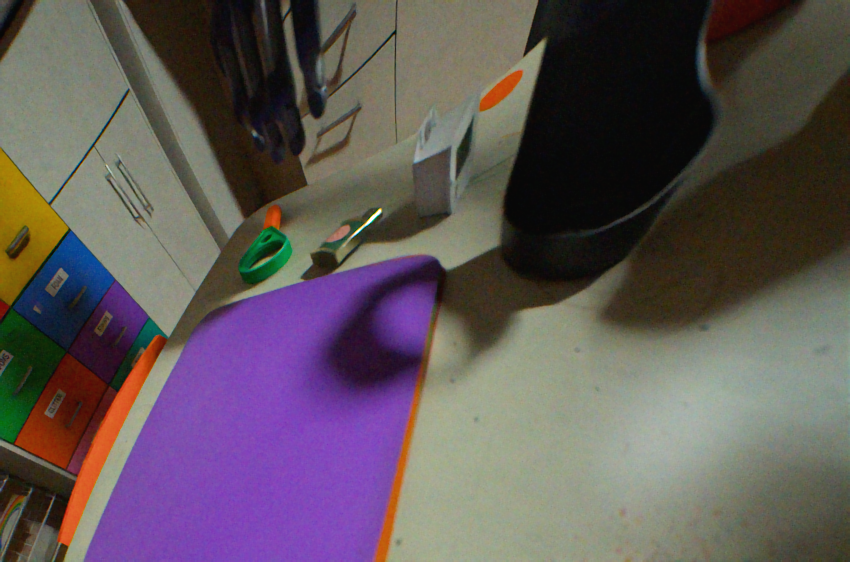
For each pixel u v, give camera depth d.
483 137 0.197
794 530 0.077
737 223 0.108
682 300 0.107
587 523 0.102
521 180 0.130
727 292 0.102
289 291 0.210
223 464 0.175
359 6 0.759
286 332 0.193
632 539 0.094
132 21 0.895
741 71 0.129
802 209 0.102
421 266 0.164
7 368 0.793
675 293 0.109
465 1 0.730
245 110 0.161
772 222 0.104
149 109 0.992
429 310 0.150
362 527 0.128
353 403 0.150
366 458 0.138
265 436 0.168
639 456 0.100
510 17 0.734
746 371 0.092
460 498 0.124
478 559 0.114
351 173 0.265
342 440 0.146
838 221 0.097
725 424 0.090
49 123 0.777
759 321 0.095
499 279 0.149
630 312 0.115
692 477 0.091
